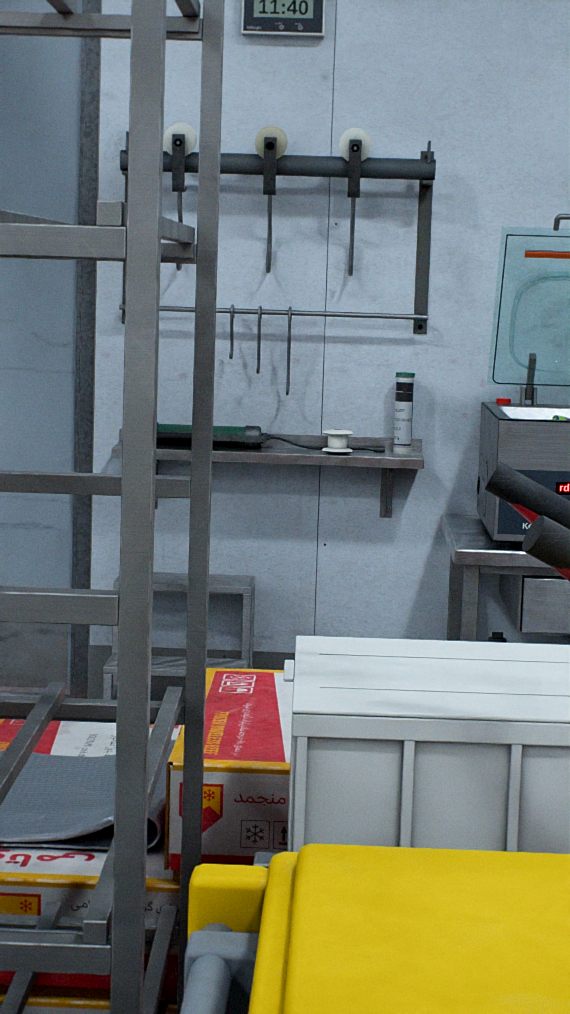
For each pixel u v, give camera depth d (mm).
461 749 1962
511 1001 960
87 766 2963
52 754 3103
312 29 5222
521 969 1005
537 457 4708
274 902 1148
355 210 5326
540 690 2076
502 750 1961
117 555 5474
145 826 1477
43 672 5583
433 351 5368
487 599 5453
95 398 5418
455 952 1027
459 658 2230
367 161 5174
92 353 5442
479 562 4721
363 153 5156
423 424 5395
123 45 5289
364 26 5261
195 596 2284
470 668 2181
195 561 2279
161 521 5457
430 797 1969
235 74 5289
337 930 1056
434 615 5464
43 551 5538
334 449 5243
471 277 5338
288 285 5358
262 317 5372
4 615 1451
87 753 3117
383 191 5316
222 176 5326
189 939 1173
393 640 2332
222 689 2882
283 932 1094
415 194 5314
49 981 2488
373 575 5456
